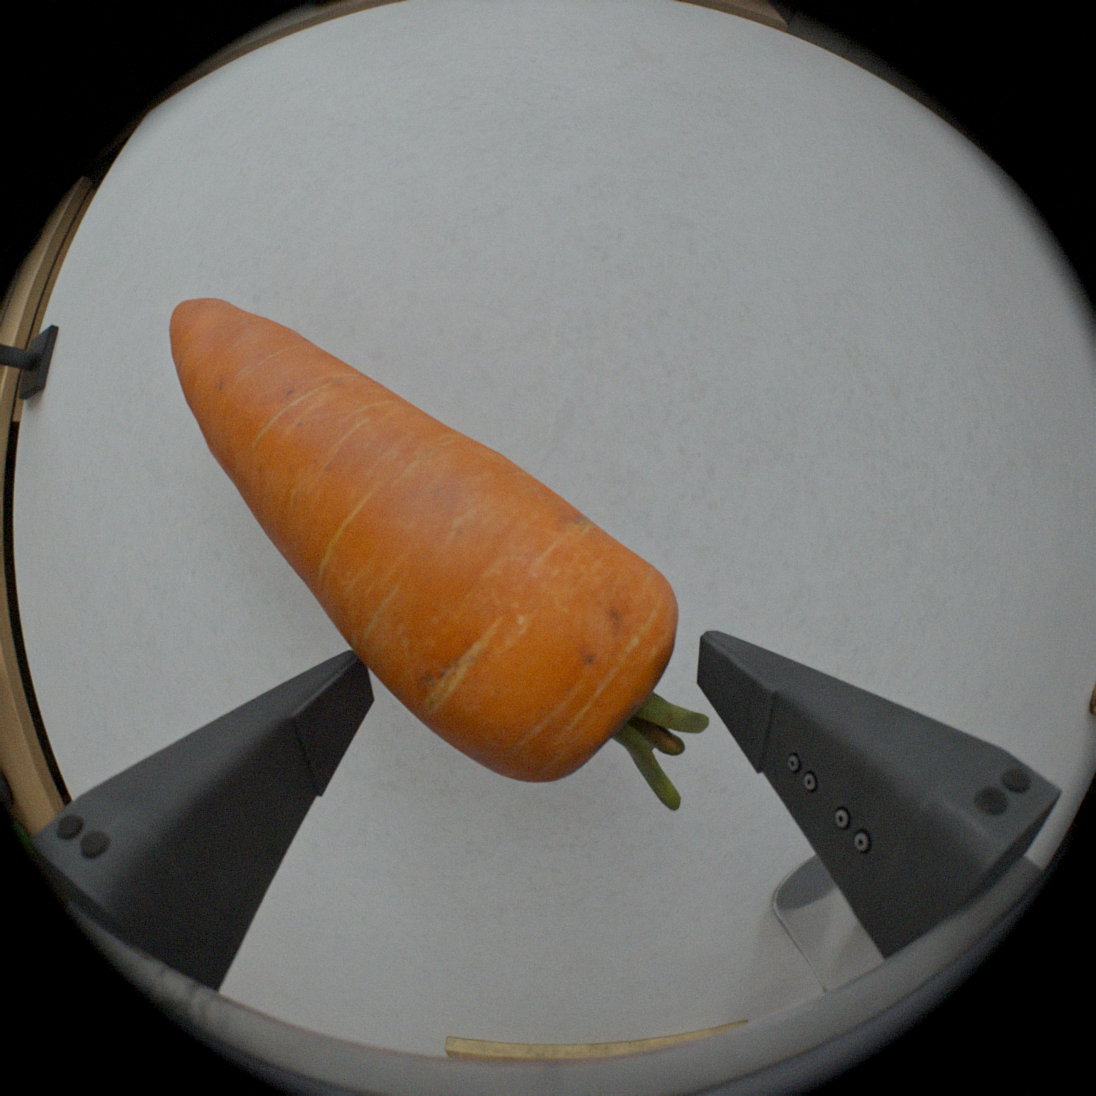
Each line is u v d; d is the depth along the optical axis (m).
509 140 0.151
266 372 0.084
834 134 0.143
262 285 0.158
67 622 0.176
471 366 0.163
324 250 0.157
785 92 0.140
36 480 0.166
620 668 0.066
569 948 0.191
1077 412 0.156
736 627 0.172
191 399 0.092
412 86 0.144
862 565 0.169
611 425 0.165
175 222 0.151
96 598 0.173
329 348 0.162
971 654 0.174
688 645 0.173
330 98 0.143
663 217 0.155
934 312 0.156
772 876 0.186
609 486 0.167
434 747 0.177
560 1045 0.207
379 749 0.178
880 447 0.164
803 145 0.146
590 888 0.185
